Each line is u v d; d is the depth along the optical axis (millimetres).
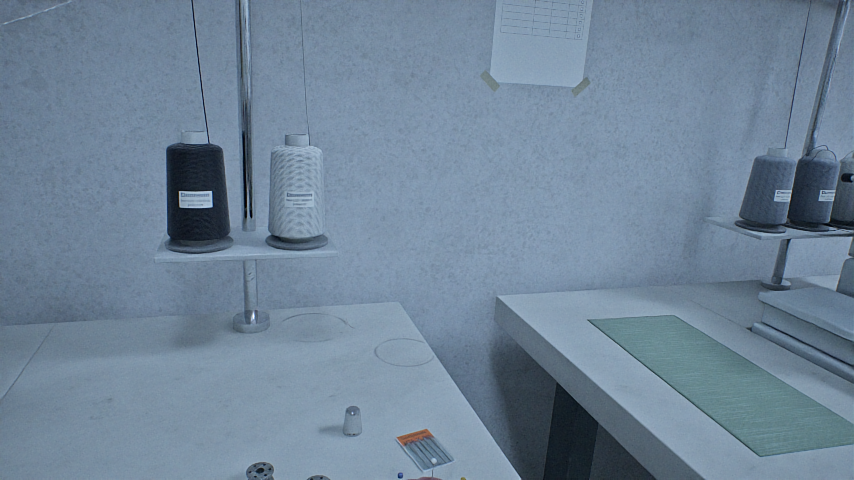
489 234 865
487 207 851
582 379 640
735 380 639
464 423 528
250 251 587
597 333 741
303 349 649
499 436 983
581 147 871
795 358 705
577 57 826
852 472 492
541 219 885
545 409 997
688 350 707
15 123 642
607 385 612
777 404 593
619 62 849
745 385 629
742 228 834
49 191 671
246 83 613
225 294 769
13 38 619
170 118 688
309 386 573
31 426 484
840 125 1018
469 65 781
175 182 555
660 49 864
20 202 665
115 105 666
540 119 837
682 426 545
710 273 1024
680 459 498
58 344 625
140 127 681
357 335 692
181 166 550
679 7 854
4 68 624
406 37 745
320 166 600
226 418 512
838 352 679
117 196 694
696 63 890
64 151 664
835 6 940
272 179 593
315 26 708
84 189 681
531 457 1019
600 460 1074
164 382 564
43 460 445
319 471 452
